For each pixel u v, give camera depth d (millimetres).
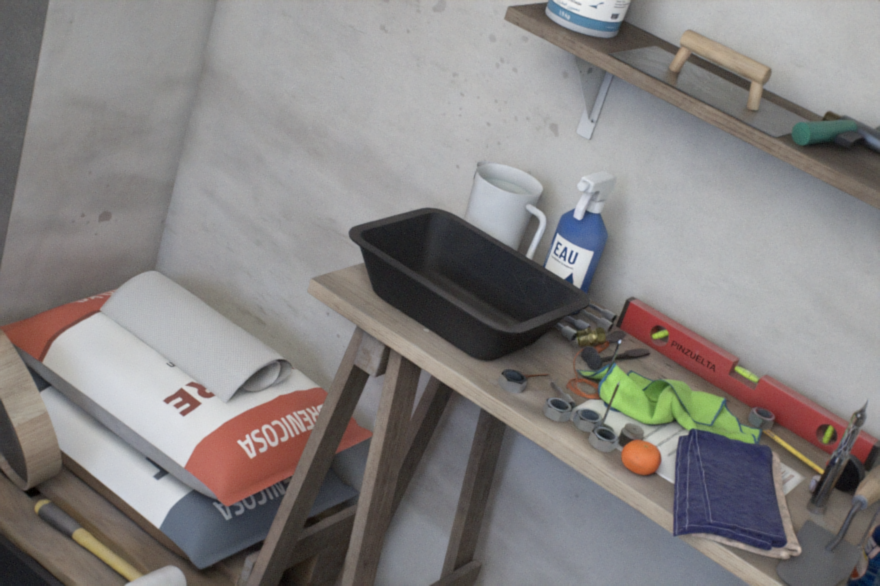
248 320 3023
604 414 2120
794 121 2160
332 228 2841
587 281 2414
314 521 2900
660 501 2024
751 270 2348
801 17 2217
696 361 2374
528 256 2449
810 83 2230
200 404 2640
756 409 2295
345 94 2756
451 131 2633
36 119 2686
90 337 2736
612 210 2474
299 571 2924
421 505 2852
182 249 3094
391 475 2385
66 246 2912
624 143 2435
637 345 2412
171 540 2626
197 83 2970
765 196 2309
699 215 2382
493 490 2741
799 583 1933
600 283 2516
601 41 2247
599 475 2062
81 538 2612
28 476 2607
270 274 2961
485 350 2196
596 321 2428
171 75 2901
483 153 2602
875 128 2147
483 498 2680
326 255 2864
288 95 2838
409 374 2306
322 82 2783
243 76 2896
